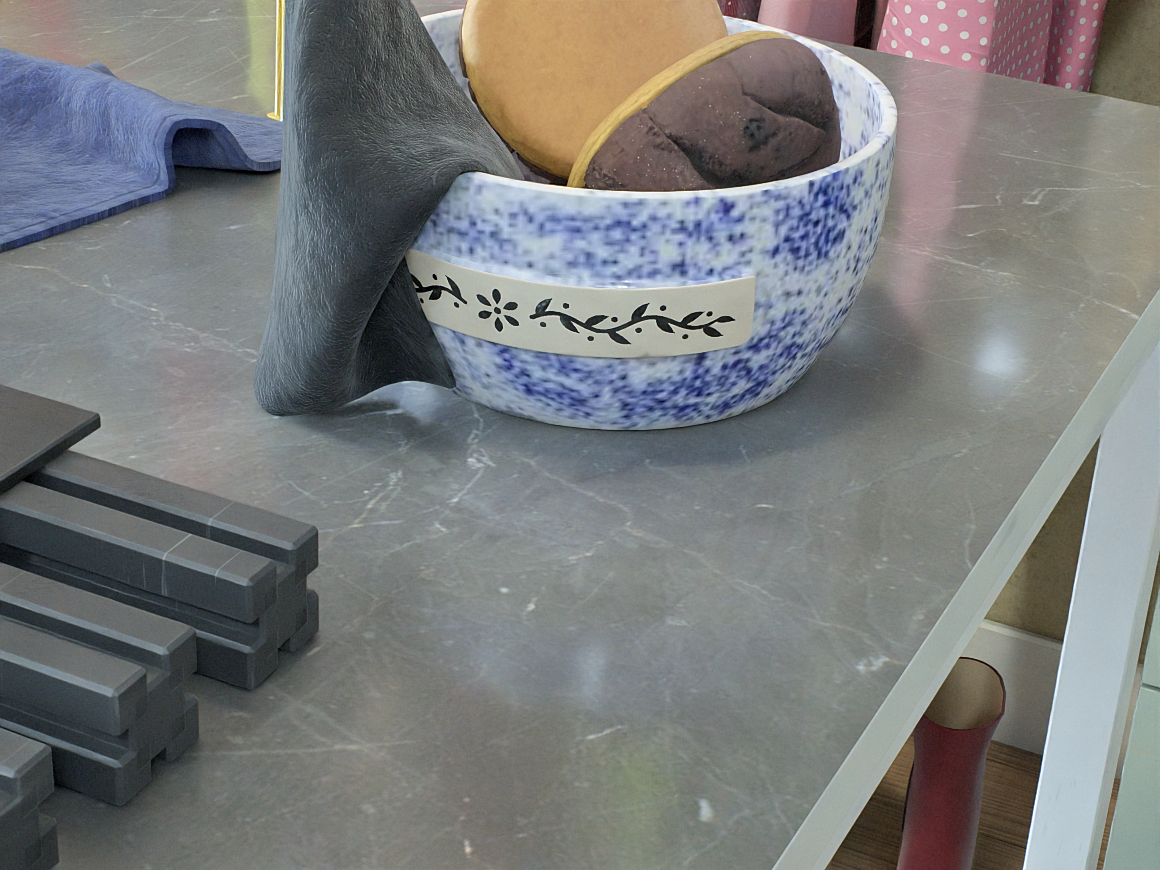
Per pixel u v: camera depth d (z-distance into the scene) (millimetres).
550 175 933
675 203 792
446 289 825
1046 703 2151
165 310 934
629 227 794
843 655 735
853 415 883
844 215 834
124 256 979
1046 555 2103
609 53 930
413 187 794
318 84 805
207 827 642
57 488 734
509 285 809
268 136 1100
